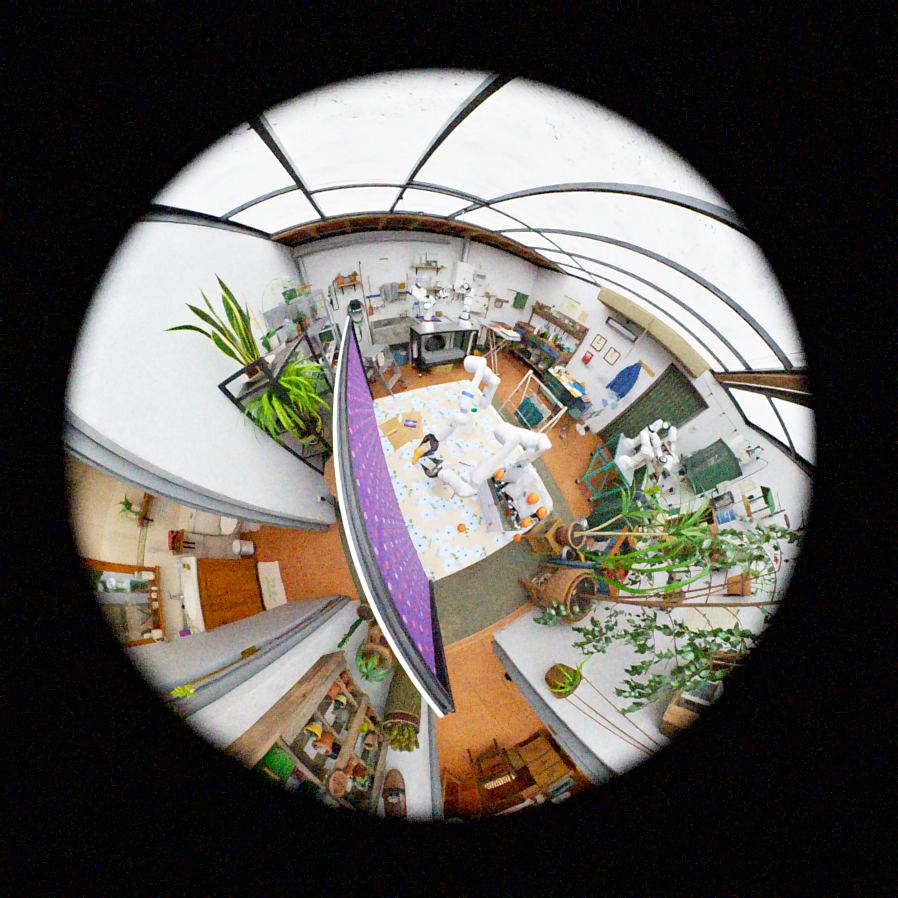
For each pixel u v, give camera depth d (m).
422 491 0.941
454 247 1.374
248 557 0.846
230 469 0.371
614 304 0.885
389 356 1.932
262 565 0.866
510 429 0.586
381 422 1.179
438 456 1.071
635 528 0.760
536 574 1.195
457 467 1.040
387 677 0.442
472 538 0.814
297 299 0.630
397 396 1.335
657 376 0.888
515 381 2.857
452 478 0.754
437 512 0.882
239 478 0.418
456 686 0.477
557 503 1.633
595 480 1.837
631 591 0.191
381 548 0.263
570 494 1.705
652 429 0.813
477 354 3.221
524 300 2.463
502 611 0.996
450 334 2.469
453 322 2.169
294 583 0.899
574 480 1.819
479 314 2.714
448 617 0.972
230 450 0.388
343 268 1.196
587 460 2.027
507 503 0.616
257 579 0.752
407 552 0.503
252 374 0.443
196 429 0.197
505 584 1.158
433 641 0.197
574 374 2.405
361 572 0.147
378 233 0.924
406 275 1.654
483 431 1.210
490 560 1.299
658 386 0.926
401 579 0.278
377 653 0.435
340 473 0.211
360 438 0.441
